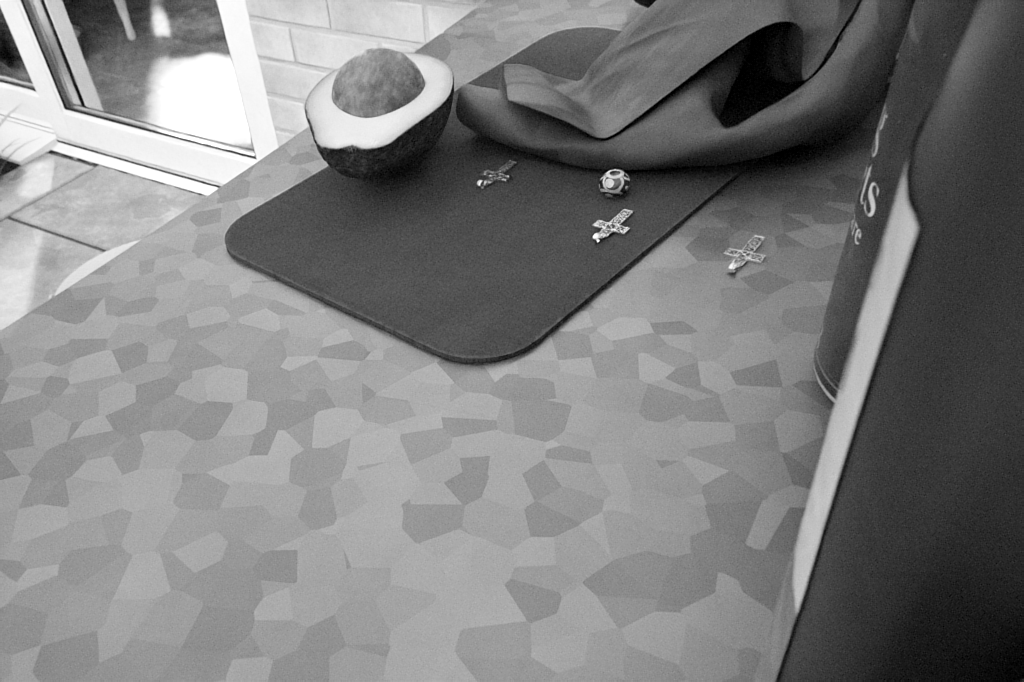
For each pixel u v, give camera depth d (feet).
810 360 1.092
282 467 1.058
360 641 0.872
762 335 1.135
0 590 0.970
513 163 1.500
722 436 1.018
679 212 1.342
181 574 0.958
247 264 1.383
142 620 0.920
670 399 1.070
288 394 1.154
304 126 6.656
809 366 1.085
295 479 1.042
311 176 1.551
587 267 1.270
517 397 1.103
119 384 1.205
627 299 1.220
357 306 1.264
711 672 0.810
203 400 1.163
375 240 1.383
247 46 6.702
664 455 1.006
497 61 1.824
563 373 1.126
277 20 6.204
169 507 1.031
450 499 0.993
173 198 7.833
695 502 0.953
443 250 1.343
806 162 1.414
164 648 0.892
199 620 0.912
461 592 0.901
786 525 0.919
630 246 1.295
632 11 1.917
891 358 0.386
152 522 1.017
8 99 9.228
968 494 0.376
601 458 1.013
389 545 0.955
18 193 8.153
